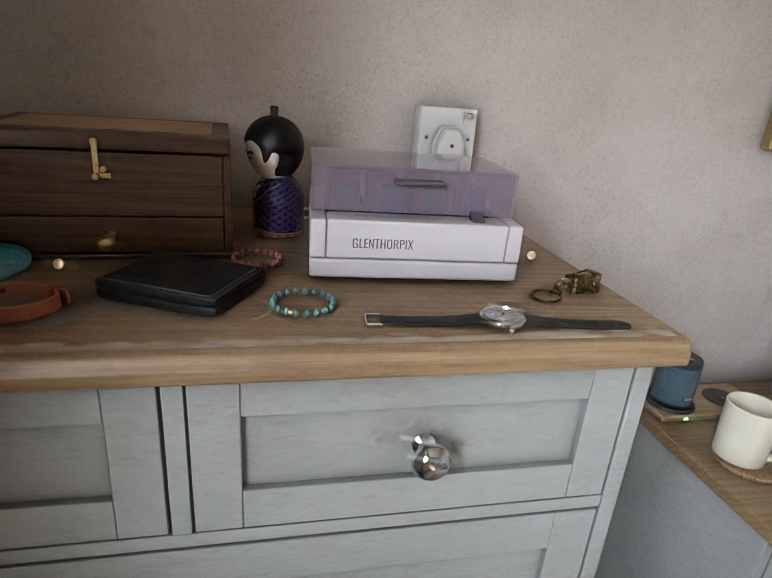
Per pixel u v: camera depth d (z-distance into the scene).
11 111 0.708
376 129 0.809
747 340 1.114
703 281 1.035
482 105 0.828
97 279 0.445
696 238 0.996
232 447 0.429
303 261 0.581
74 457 0.414
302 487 0.457
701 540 0.865
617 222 0.950
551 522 0.534
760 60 0.892
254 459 0.447
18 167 0.491
